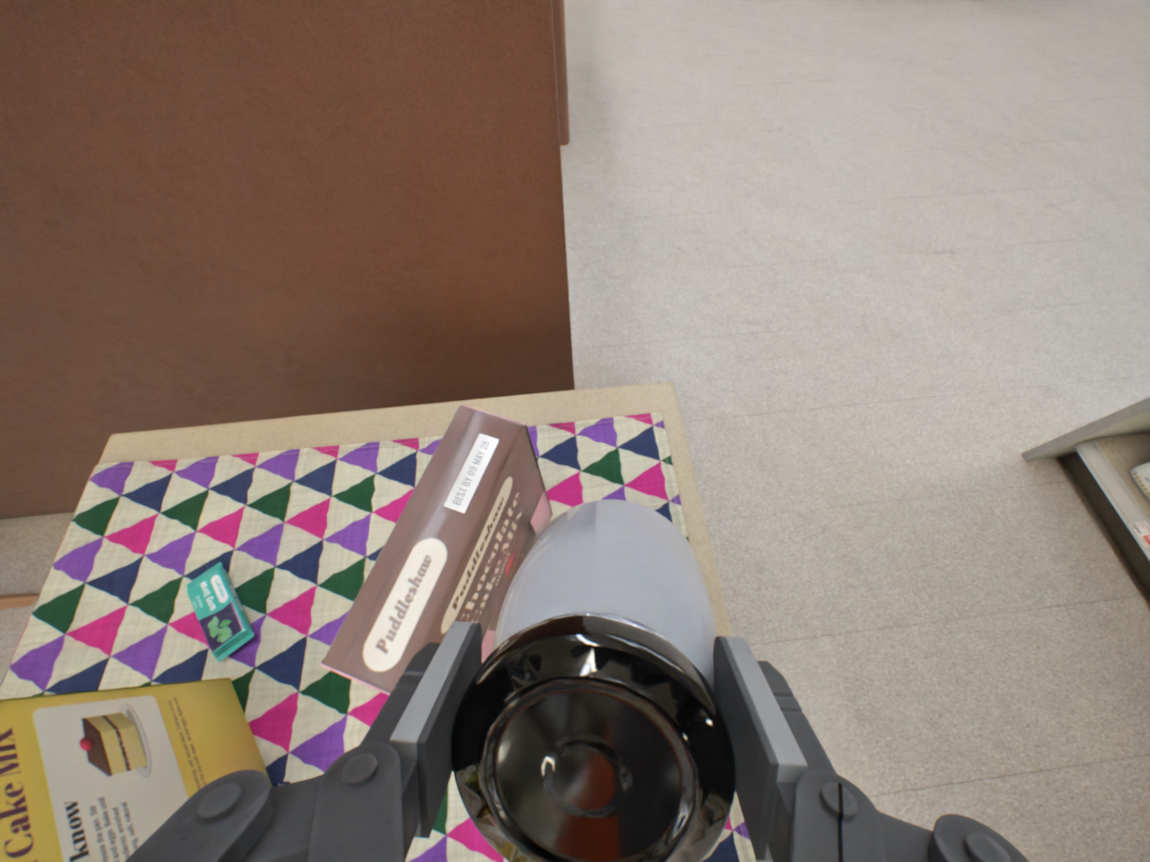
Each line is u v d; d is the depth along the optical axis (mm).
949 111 2039
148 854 58
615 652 86
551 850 91
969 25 2427
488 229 533
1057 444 1147
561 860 91
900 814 888
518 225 533
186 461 432
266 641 358
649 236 1664
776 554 1125
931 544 1134
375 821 64
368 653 185
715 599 372
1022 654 1017
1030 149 1903
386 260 558
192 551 392
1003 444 1262
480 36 365
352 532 399
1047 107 2052
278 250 527
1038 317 1475
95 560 385
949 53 2285
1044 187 1785
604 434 442
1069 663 1008
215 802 64
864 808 68
